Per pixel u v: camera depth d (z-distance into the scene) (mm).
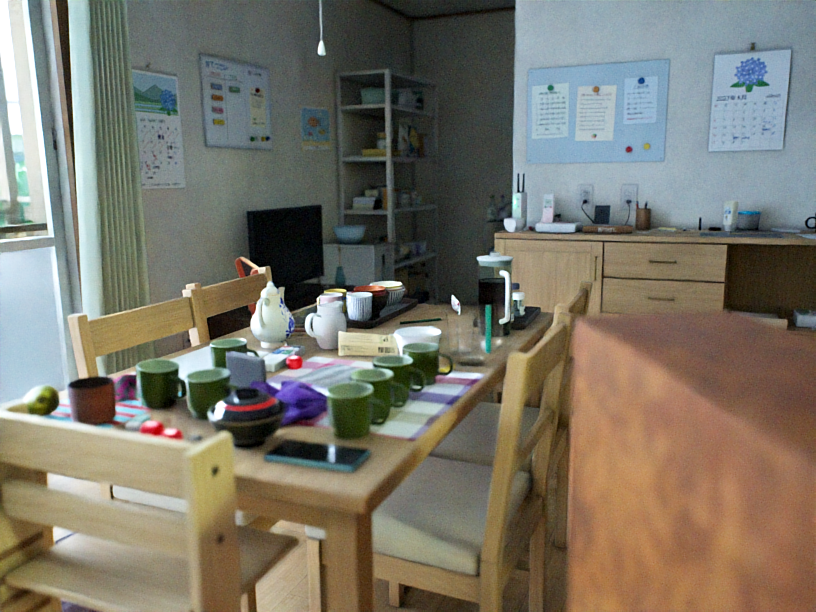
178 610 1083
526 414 2201
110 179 3075
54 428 1098
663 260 3225
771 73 3305
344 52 5167
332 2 4964
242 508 1187
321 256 4554
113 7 2979
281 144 4475
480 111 6155
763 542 456
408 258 5533
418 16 6209
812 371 585
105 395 1314
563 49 3654
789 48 3260
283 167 4511
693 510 548
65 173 3033
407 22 6188
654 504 618
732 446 489
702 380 563
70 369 3110
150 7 3378
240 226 4129
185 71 3625
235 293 2374
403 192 5769
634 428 656
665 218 3605
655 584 621
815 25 3216
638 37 3507
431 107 6322
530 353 1372
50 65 2958
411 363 1434
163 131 3498
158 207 3502
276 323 1868
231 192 4032
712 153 3469
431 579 1448
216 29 3830
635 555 663
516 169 3859
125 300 3207
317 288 4535
